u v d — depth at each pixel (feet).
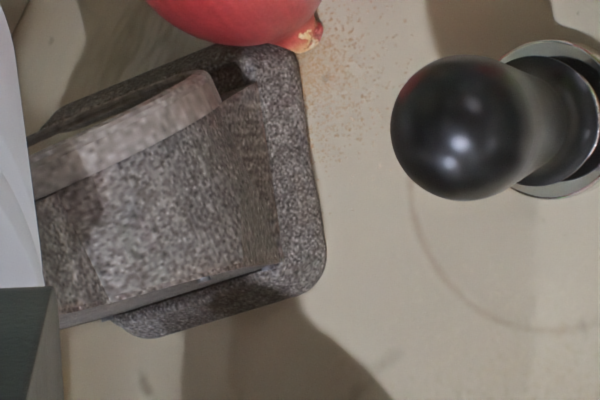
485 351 1.711
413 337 1.752
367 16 1.750
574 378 1.664
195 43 1.862
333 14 1.770
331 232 1.792
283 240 1.748
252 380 1.858
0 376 0.342
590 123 1.549
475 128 1.356
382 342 1.771
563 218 1.656
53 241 1.463
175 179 1.535
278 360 1.839
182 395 1.908
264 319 1.844
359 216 1.773
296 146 1.769
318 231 1.777
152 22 1.889
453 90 1.365
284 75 1.768
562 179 1.571
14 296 0.388
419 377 1.752
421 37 1.720
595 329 1.648
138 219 1.510
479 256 1.706
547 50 1.608
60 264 1.462
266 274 1.754
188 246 1.534
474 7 1.687
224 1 1.610
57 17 1.957
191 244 1.536
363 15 1.752
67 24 1.951
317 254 1.773
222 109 1.675
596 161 1.592
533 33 1.657
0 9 0.878
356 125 1.767
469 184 1.381
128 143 1.502
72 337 1.983
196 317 1.842
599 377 1.650
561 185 1.612
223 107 1.677
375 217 1.764
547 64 1.565
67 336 1.987
